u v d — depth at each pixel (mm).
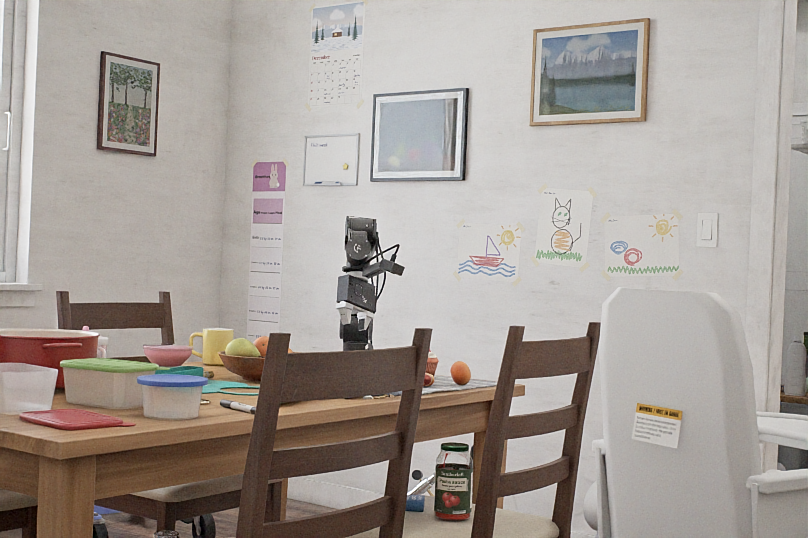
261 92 5046
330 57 4807
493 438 2241
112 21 4629
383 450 1958
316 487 4783
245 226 5087
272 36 5014
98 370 2087
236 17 5151
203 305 5094
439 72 4466
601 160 4034
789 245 6875
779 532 1724
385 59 4630
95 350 2367
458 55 4414
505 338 4256
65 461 1759
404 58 4572
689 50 3845
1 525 2613
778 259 3689
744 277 3713
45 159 4393
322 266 4808
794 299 6849
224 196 5172
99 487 1840
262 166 5031
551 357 2328
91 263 4587
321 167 4814
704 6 3816
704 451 1763
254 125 5068
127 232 4730
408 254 4537
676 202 3860
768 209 3656
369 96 4676
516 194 4242
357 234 2614
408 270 4535
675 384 1797
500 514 2582
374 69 4663
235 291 5116
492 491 2242
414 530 2397
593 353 2526
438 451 4428
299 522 1815
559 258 4125
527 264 4206
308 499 4808
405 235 4548
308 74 4881
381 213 4624
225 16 5139
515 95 4254
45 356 2260
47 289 4422
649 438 1828
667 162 3883
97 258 4611
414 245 4520
